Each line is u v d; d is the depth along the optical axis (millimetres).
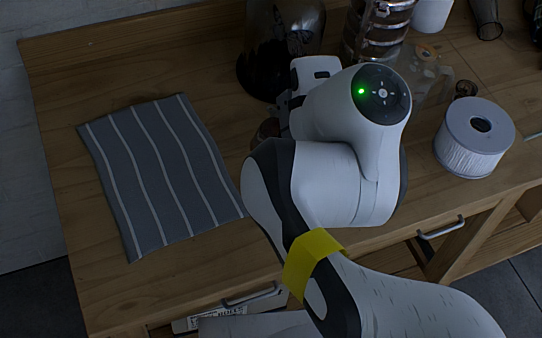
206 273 1029
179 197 1109
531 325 1970
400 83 598
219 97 1267
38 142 1465
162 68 1301
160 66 1304
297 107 706
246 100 1269
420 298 464
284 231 547
